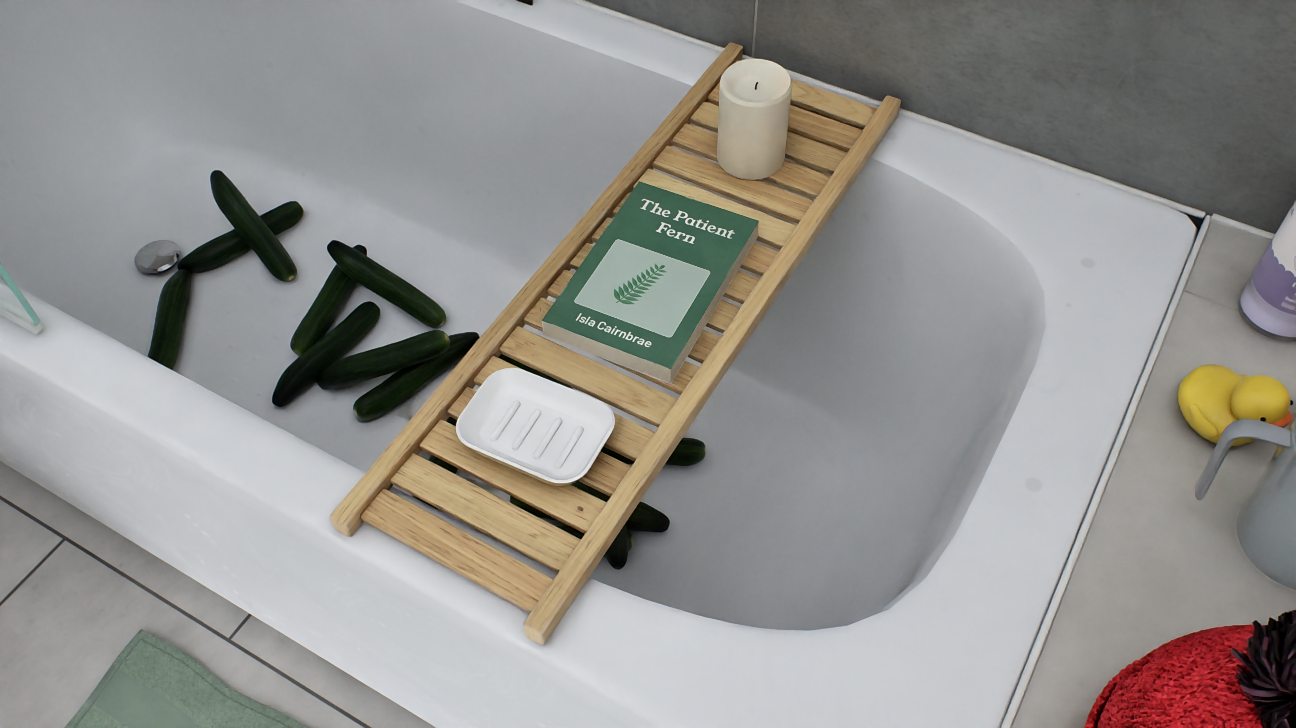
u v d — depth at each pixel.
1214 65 1.031
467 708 1.179
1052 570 0.912
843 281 1.352
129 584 1.531
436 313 1.587
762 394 1.513
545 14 1.367
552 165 1.505
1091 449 0.980
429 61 1.494
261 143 1.784
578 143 1.452
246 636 1.482
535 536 0.925
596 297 1.048
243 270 1.681
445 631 1.015
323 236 1.718
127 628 1.493
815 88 1.253
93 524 1.588
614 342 1.016
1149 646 0.872
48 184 1.715
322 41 1.581
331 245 1.605
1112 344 1.048
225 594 1.411
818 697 0.853
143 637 1.472
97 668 1.460
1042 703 0.847
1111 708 0.752
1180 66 1.048
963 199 1.169
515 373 0.999
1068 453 0.978
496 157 1.553
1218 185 1.115
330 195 1.758
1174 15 1.018
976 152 1.206
